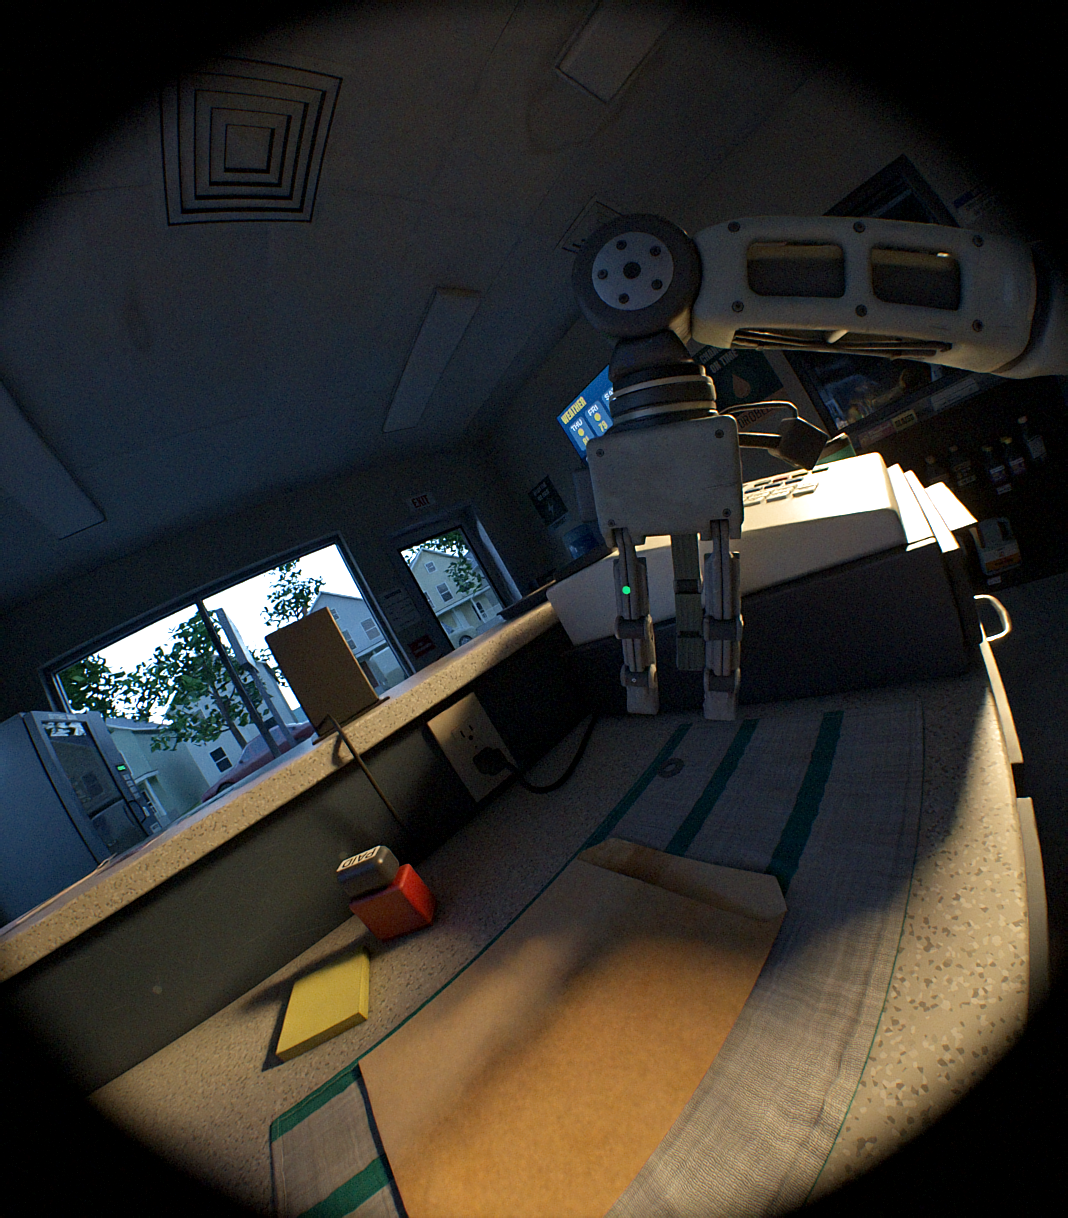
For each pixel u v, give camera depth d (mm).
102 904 191
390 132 760
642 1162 67
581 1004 142
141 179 495
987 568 1174
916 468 1425
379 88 603
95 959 179
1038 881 81
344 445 2533
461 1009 168
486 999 169
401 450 3087
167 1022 192
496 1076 120
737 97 882
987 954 65
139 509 1699
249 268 982
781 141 1038
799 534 239
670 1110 82
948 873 100
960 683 177
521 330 2293
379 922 255
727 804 232
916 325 109
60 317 647
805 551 241
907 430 1226
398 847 363
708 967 132
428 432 3046
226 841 268
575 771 401
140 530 1848
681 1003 122
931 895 99
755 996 110
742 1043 95
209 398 1420
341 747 345
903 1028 66
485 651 455
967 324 95
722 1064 91
